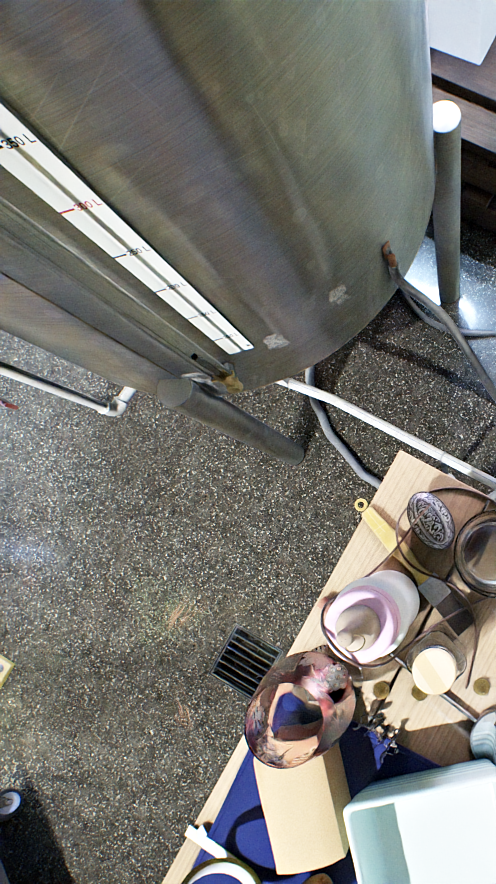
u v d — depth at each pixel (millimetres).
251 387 888
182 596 1368
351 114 531
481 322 1414
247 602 1357
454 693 434
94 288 533
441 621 408
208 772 1310
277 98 445
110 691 1349
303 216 579
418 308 1407
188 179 452
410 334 1421
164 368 757
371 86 536
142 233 481
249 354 770
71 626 1376
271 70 423
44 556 1403
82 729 1341
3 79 325
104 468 1424
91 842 1305
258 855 425
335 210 612
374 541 453
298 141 496
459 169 937
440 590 434
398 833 408
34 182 392
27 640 1378
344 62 480
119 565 1388
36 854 1309
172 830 1298
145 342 666
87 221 442
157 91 377
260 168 488
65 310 567
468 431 1379
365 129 567
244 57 398
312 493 1382
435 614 443
